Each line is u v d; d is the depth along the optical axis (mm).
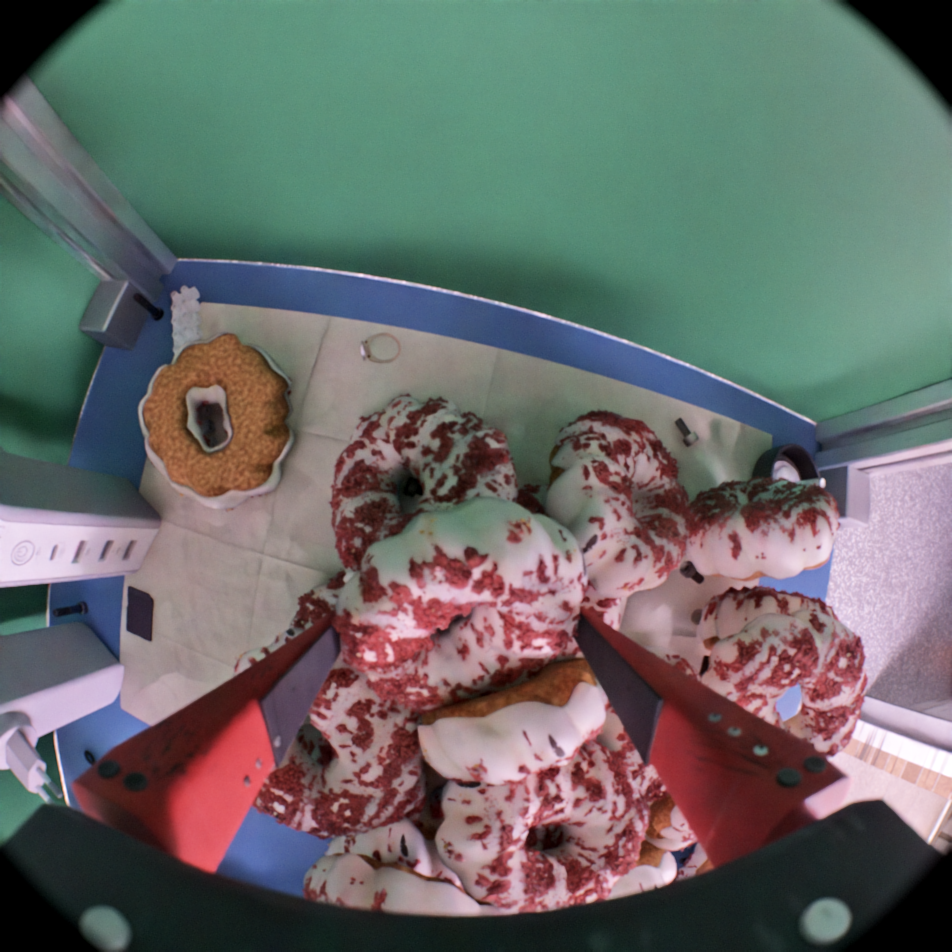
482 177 137
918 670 1003
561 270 189
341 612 124
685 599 220
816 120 58
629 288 186
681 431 230
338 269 228
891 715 792
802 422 245
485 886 93
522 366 230
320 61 83
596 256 170
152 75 70
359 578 125
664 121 88
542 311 232
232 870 168
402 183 148
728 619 169
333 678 141
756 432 239
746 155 86
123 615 190
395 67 87
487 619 138
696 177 106
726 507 165
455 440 165
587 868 107
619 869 107
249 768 61
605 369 235
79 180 107
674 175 109
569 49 71
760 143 79
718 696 69
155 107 88
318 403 218
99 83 62
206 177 142
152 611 193
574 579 125
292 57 79
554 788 122
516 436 225
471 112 105
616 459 172
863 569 1024
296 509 210
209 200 161
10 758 68
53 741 161
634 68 72
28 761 73
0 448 100
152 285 207
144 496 202
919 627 1028
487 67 84
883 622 1009
